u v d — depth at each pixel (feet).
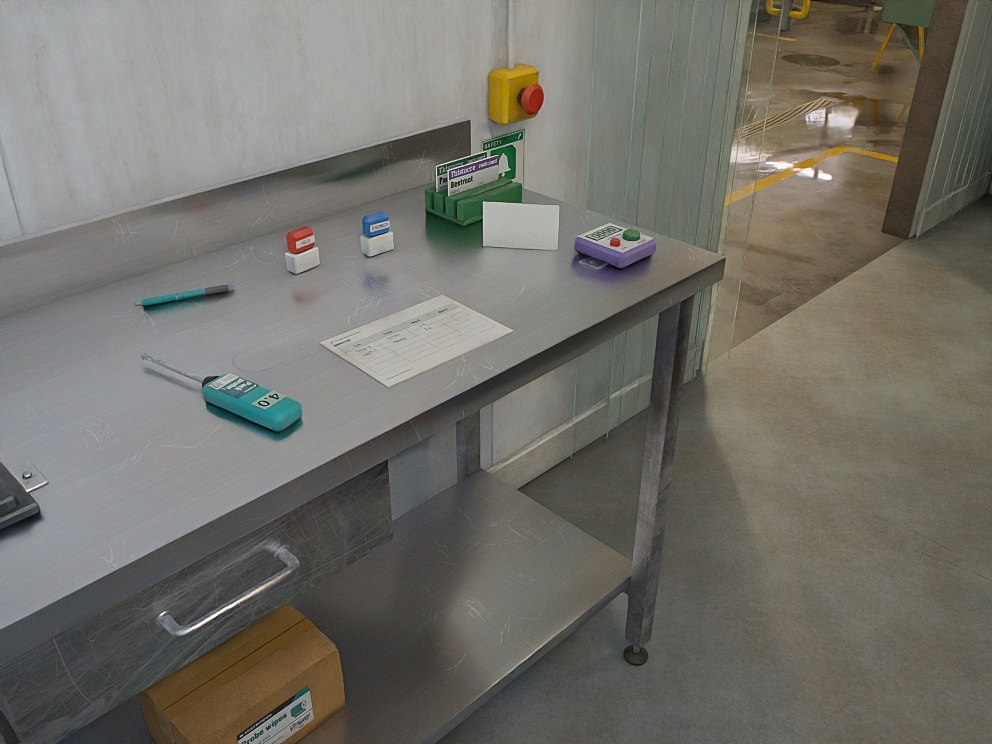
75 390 3.628
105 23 4.133
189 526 2.934
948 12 11.127
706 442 8.424
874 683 6.079
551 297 4.342
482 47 5.782
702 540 7.280
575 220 5.174
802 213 13.316
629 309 4.272
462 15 5.573
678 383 5.103
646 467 5.425
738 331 10.247
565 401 7.965
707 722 5.814
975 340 10.083
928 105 11.680
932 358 9.745
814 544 7.242
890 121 17.379
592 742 5.686
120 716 4.980
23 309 4.204
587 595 5.763
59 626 2.696
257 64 4.734
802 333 10.212
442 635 5.479
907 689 6.037
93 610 2.760
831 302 10.868
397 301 4.302
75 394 3.603
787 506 7.642
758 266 11.736
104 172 4.379
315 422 3.440
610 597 5.821
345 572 5.934
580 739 5.704
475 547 6.140
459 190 5.191
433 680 5.193
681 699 5.965
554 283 4.472
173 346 3.932
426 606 5.680
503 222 4.771
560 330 4.062
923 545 7.235
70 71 4.103
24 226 4.214
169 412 3.496
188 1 4.361
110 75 4.232
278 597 3.417
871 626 6.508
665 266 4.645
